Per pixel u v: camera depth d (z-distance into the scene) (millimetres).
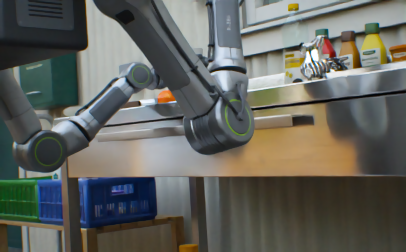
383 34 2029
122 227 2593
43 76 3430
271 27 2338
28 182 2898
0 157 4680
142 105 1984
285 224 2369
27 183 2906
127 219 2615
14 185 3006
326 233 2241
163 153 1842
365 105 1324
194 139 1328
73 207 2270
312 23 2206
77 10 1308
